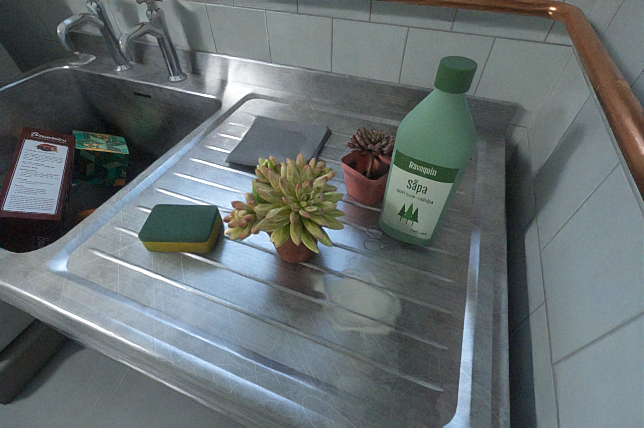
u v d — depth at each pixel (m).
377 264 0.419
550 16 0.451
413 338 0.351
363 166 0.517
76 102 0.911
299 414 0.295
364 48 0.628
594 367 0.257
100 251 0.430
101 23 0.745
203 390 0.438
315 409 0.299
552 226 0.397
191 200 0.500
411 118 0.326
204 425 1.036
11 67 0.878
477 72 0.583
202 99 0.748
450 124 0.305
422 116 0.315
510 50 0.541
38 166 0.695
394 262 0.418
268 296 0.387
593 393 0.250
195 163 0.568
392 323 0.363
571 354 0.290
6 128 0.785
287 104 0.718
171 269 0.413
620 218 0.276
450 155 0.319
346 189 0.508
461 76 0.276
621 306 0.247
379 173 0.509
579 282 0.309
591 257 0.301
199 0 0.686
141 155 1.001
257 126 0.632
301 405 0.301
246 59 0.729
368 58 0.639
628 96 0.249
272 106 0.712
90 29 0.860
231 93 0.742
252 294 0.389
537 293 0.386
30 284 0.389
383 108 0.685
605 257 0.281
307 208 0.328
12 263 0.412
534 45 0.524
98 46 0.870
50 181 0.688
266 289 0.393
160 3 0.726
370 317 0.365
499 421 0.291
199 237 0.407
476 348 0.338
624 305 0.244
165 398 1.089
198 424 1.037
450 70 0.276
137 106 0.850
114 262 0.421
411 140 0.330
